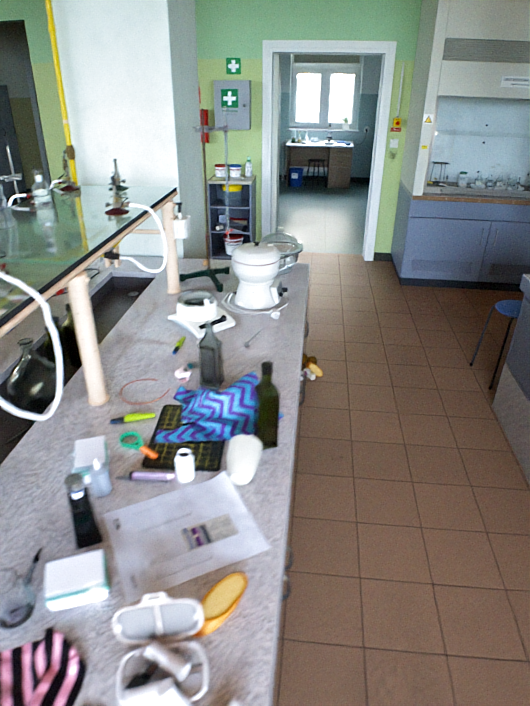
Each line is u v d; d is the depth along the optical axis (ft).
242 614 3.179
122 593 3.303
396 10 14.226
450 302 14.826
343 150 28.609
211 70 15.637
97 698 2.710
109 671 2.845
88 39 7.903
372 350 12.203
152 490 4.149
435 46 12.371
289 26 14.772
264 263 6.979
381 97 15.418
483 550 7.011
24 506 3.970
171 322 6.969
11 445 5.130
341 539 7.211
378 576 6.659
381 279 16.459
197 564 3.507
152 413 5.010
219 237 18.350
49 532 3.745
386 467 8.554
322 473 8.427
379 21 14.422
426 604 6.282
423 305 14.615
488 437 9.256
